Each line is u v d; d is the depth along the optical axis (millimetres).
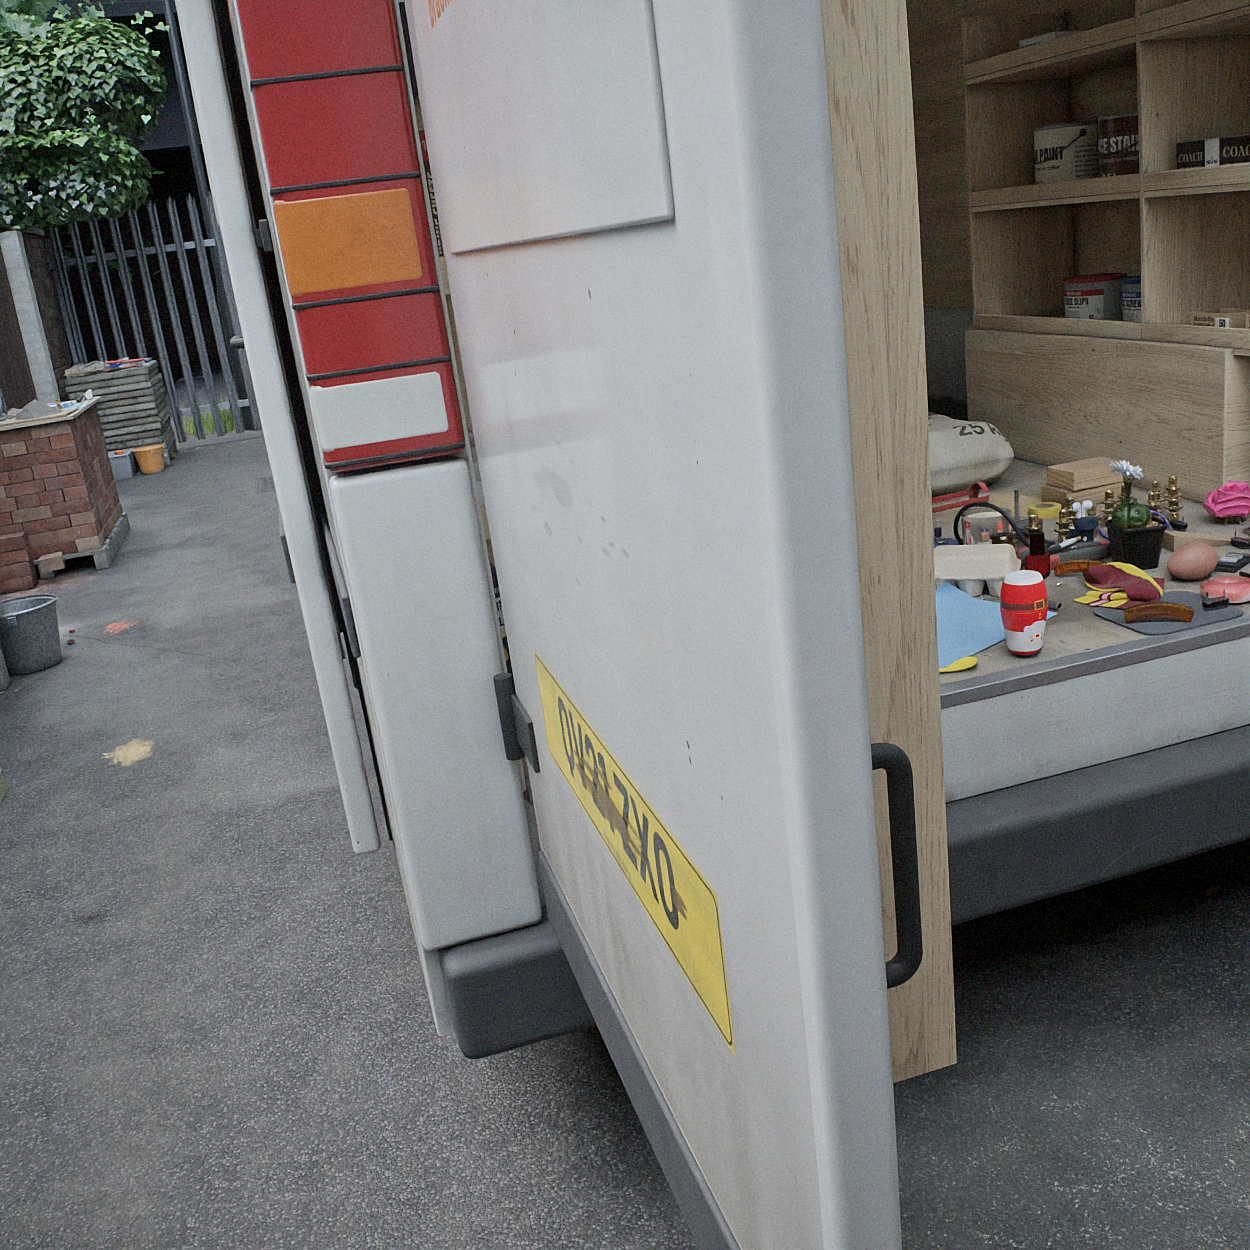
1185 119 2350
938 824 718
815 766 534
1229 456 2293
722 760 637
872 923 566
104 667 4368
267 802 3059
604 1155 1735
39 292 9000
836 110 586
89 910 2621
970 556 1960
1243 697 1762
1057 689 1664
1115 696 1695
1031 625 1671
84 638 4787
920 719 694
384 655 1342
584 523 844
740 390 504
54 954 2455
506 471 1121
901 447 644
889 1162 609
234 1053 2067
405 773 1386
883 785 699
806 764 533
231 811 3032
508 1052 1986
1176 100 2334
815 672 521
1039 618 1669
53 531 5906
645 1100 1042
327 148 1185
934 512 2483
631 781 862
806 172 461
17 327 8574
